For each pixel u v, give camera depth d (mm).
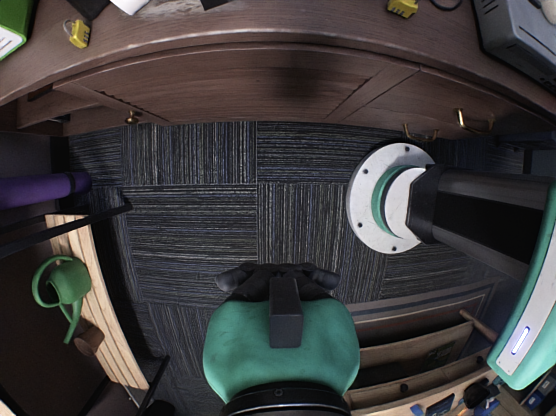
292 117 550
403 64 210
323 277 157
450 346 836
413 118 441
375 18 174
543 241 158
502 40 139
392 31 177
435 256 861
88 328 633
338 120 555
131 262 825
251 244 817
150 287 853
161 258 822
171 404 1079
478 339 1052
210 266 833
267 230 806
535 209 275
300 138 738
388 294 892
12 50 143
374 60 211
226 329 96
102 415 647
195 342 927
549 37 112
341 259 842
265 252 825
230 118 554
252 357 76
